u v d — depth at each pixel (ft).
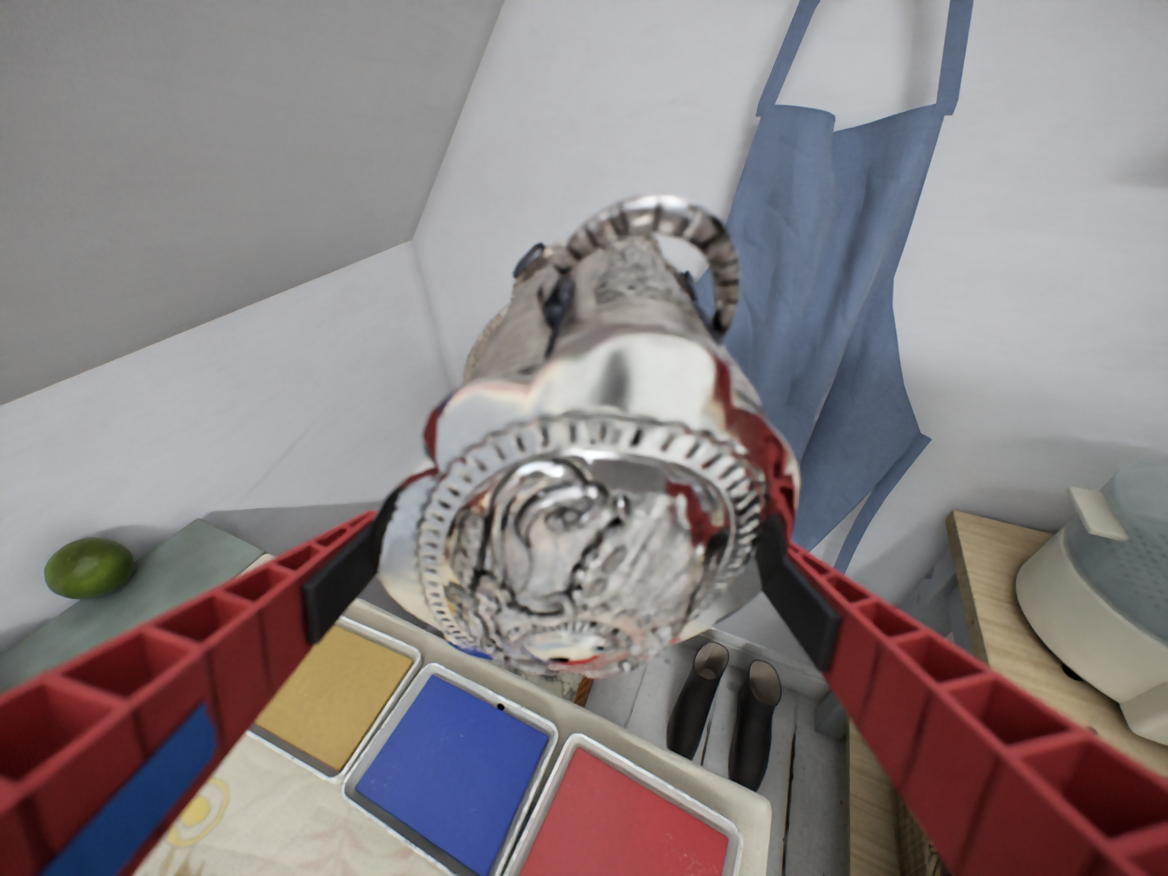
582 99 2.025
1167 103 1.373
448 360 3.452
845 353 2.102
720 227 0.201
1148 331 1.696
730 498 0.243
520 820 1.127
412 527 0.278
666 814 1.144
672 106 1.900
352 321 2.645
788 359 2.126
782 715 3.909
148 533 1.967
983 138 1.578
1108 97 1.413
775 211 1.811
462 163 2.448
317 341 2.473
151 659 0.198
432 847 1.129
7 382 1.447
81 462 1.708
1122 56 1.357
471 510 0.249
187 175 1.403
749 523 0.265
